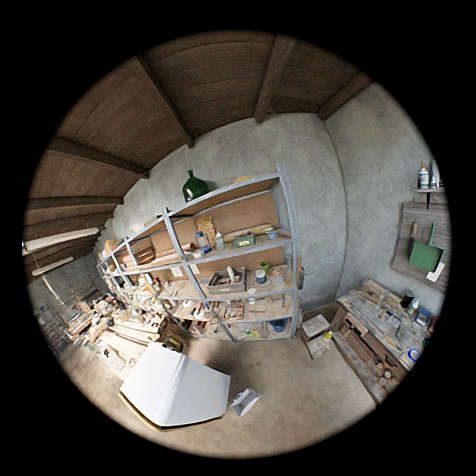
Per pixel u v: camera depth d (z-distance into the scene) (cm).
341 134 43.9
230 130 74.5
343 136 43.5
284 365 73.3
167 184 103.1
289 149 74.3
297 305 80.8
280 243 64.3
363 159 38.9
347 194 74.1
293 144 71.3
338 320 66.6
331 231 94.4
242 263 120.2
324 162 71.1
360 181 52.6
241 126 71.5
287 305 101.4
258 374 71.2
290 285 79.0
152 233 123.7
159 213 117.6
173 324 166.5
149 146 61.3
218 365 90.9
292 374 59.0
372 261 58.3
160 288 132.2
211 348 119.9
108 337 59.9
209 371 53.5
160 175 99.8
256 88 30.4
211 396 35.5
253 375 71.2
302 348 85.5
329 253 103.0
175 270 141.6
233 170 90.8
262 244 70.5
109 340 56.4
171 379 27.2
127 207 122.9
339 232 92.6
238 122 69.8
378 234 48.8
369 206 52.4
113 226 145.5
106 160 35.9
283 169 49.2
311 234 100.1
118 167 51.0
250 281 103.6
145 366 31.0
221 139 79.5
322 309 126.5
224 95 35.5
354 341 44.5
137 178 99.3
